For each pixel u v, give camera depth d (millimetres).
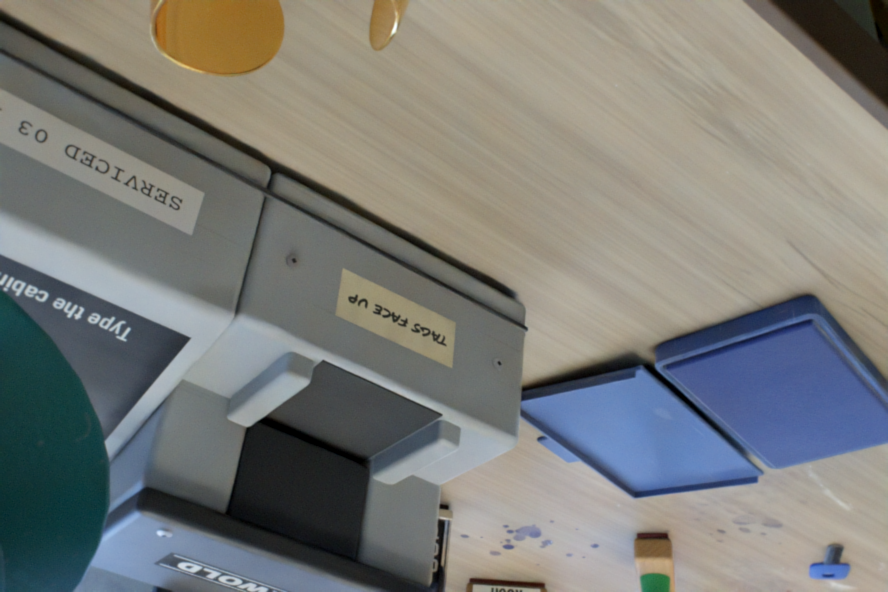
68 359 328
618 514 576
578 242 385
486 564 654
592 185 359
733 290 400
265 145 358
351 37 315
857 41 325
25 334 51
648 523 582
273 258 341
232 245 332
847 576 617
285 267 342
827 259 380
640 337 432
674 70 314
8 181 293
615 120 333
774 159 341
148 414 350
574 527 595
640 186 357
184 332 322
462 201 372
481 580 674
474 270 405
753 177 348
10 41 313
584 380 449
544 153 348
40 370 52
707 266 390
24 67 313
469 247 393
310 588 365
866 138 329
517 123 338
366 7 305
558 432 496
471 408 367
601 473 522
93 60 333
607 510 573
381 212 381
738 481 505
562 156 349
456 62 319
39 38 327
